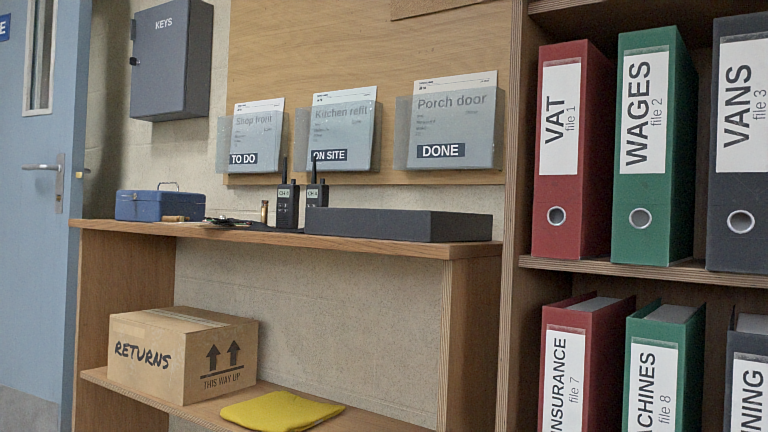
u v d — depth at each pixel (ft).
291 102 5.042
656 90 2.405
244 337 4.928
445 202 4.157
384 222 3.222
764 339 2.145
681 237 2.693
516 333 2.796
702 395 3.062
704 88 3.177
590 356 2.546
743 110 2.207
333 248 3.309
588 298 3.287
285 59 5.104
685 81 2.661
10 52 6.628
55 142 6.116
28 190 6.351
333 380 4.726
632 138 2.456
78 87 5.997
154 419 5.886
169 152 6.186
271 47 5.216
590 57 2.640
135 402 5.702
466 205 4.056
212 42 5.809
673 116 2.367
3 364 6.513
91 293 5.300
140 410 5.751
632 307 3.222
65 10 6.098
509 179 2.754
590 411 2.573
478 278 3.232
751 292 3.017
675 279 2.375
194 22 5.619
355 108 4.420
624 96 2.480
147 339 4.696
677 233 2.570
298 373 4.961
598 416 2.689
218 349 4.691
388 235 3.203
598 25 2.901
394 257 4.406
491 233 3.721
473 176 3.973
